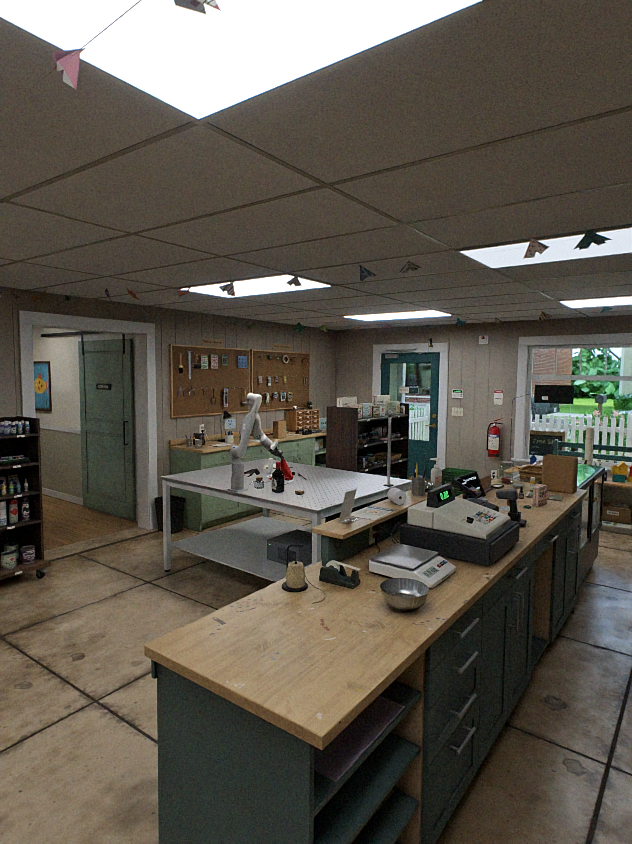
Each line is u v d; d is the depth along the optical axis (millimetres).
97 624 3614
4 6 1018
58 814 2077
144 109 1418
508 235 2651
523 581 2608
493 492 3643
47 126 1525
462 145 1620
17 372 4598
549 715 2699
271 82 1263
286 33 1083
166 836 1591
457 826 2035
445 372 7369
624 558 5030
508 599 2414
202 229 2589
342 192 2035
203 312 6156
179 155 1713
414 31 1066
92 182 1969
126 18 1045
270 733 1305
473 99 1351
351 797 1542
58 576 4452
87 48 1143
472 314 6098
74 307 4972
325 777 1367
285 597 1904
